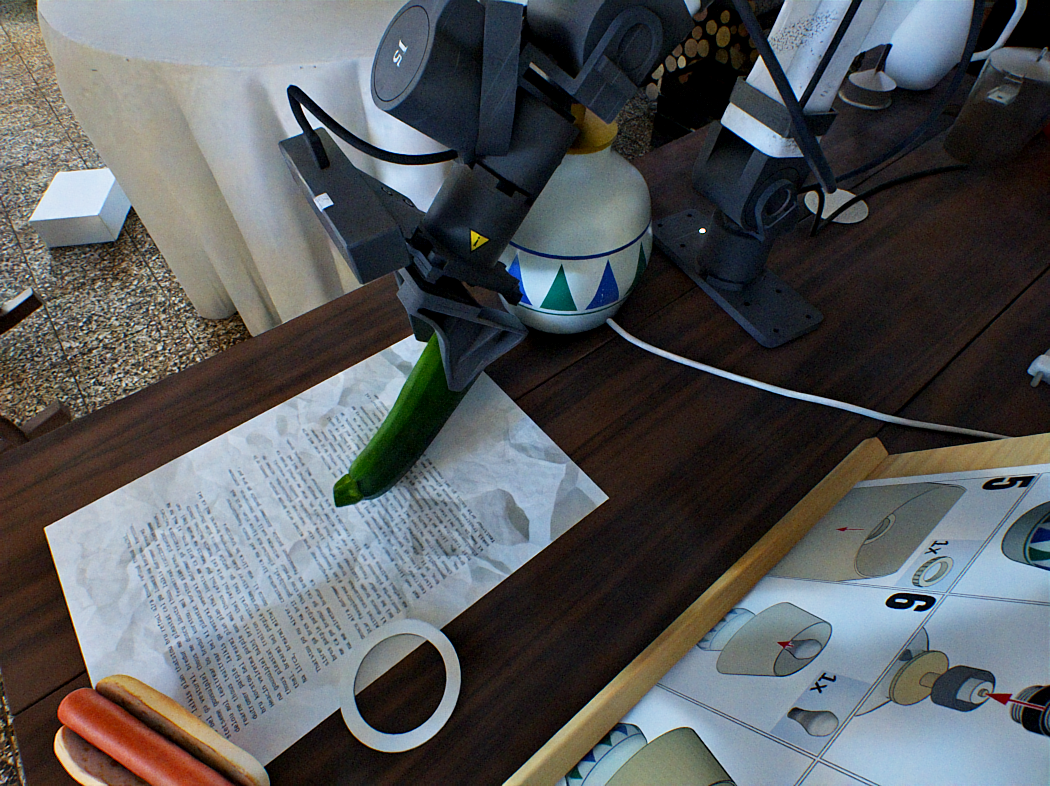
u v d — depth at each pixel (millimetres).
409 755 326
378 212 292
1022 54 655
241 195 1221
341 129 295
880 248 615
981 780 180
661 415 476
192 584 385
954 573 272
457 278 361
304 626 369
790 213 477
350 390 489
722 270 547
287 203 1265
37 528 410
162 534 407
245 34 1151
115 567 392
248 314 1600
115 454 449
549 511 420
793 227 503
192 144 1217
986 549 274
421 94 284
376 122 1181
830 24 381
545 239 441
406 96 283
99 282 1825
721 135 469
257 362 509
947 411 480
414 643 363
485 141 317
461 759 325
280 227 1293
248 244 1347
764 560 374
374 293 566
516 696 345
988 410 481
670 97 2257
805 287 576
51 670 352
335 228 287
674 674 330
